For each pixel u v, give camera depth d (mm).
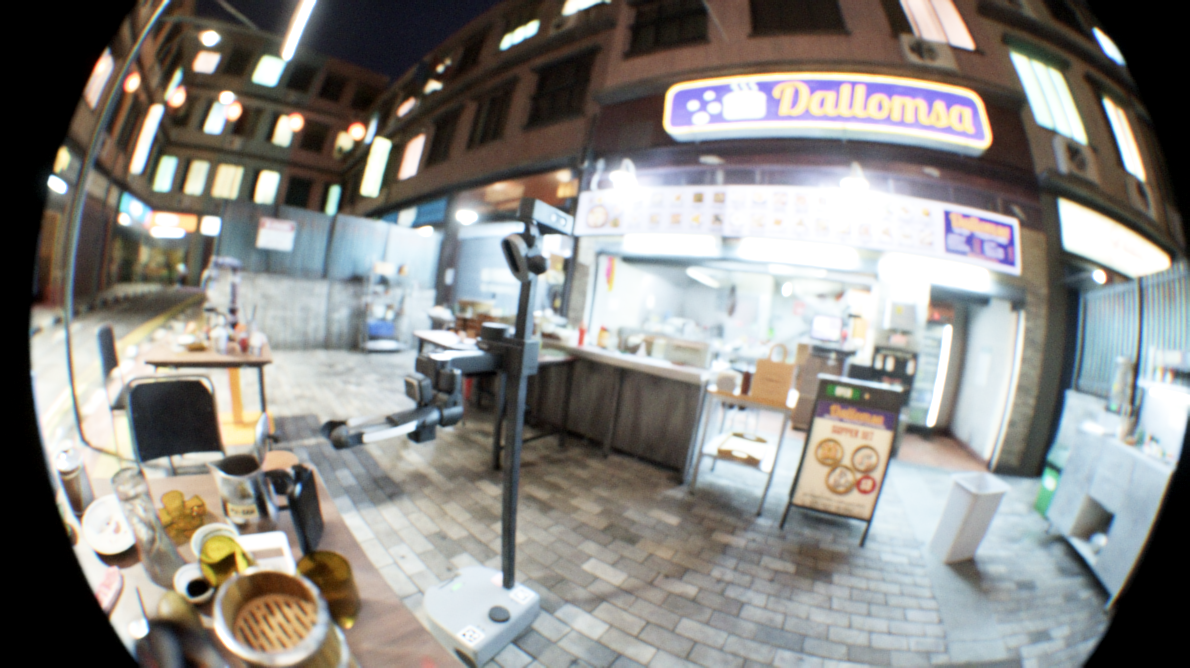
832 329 3844
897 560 1283
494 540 1446
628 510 1925
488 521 1591
